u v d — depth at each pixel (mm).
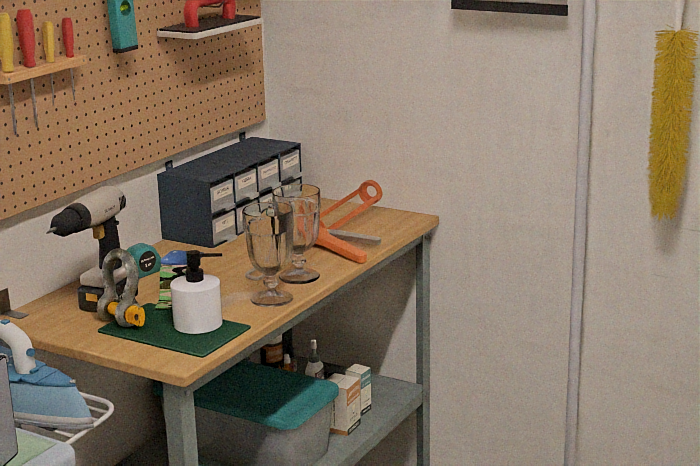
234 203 2512
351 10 2616
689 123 2255
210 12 2529
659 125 2253
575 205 2406
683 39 2196
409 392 2751
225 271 2340
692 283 2400
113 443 2495
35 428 2283
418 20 2540
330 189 2786
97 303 2098
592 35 2287
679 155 2278
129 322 2057
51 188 2194
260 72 2724
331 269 2337
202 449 2522
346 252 2378
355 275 2344
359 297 2835
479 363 2717
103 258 2167
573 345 2497
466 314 2696
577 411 2623
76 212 2049
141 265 2303
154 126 2424
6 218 2137
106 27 2258
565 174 2471
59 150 2197
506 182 2546
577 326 2482
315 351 2707
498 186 2559
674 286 2422
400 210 2682
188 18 2377
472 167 2578
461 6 2418
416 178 2658
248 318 2114
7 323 1899
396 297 2781
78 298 2158
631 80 2341
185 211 2474
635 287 2466
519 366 2665
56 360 2306
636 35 2310
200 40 2514
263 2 2728
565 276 2541
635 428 2562
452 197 2625
